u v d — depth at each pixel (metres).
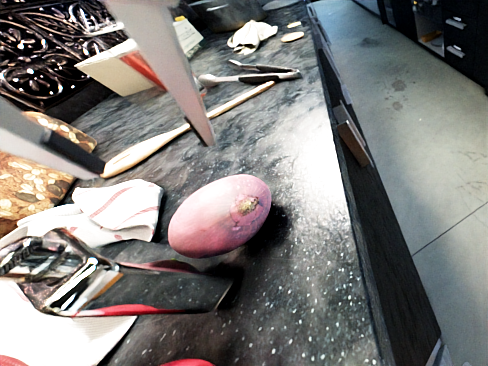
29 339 0.143
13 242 0.104
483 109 1.455
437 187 1.068
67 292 0.099
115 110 0.502
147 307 0.122
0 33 0.450
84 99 0.535
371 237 0.321
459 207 0.973
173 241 0.154
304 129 0.320
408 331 0.283
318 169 0.254
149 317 0.167
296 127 0.327
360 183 0.438
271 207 0.225
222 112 0.400
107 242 0.134
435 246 0.869
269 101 0.407
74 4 0.612
